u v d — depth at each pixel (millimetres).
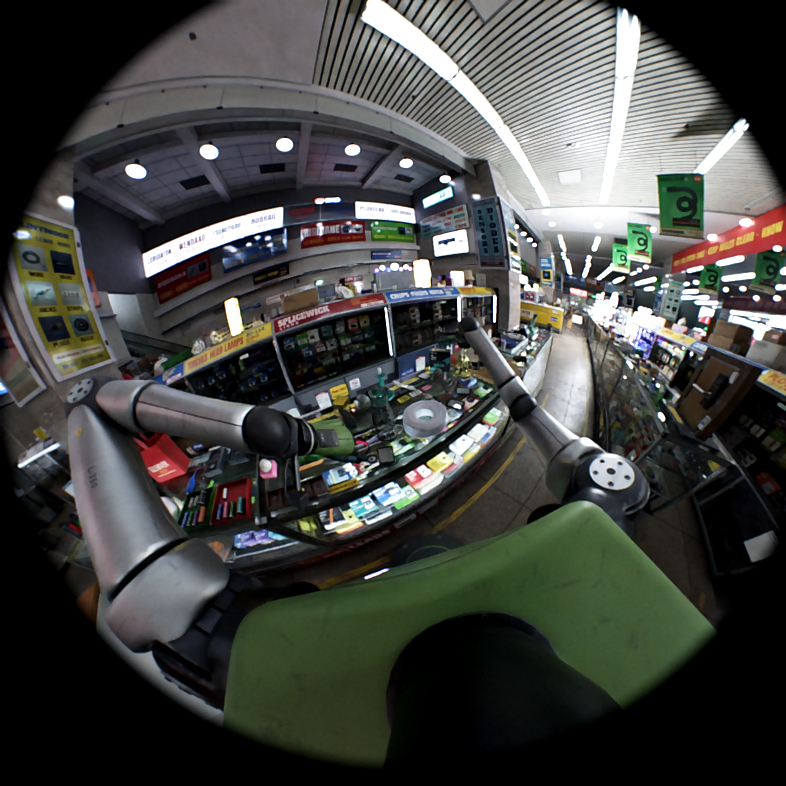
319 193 4846
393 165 4306
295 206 4469
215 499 179
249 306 5297
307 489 369
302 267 6378
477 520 782
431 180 5848
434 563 64
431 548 571
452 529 757
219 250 3092
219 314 4242
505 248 2540
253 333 1158
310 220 5350
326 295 7712
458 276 2682
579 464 113
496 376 460
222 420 105
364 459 321
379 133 1026
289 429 193
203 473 230
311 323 1468
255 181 2256
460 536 688
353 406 791
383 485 441
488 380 866
